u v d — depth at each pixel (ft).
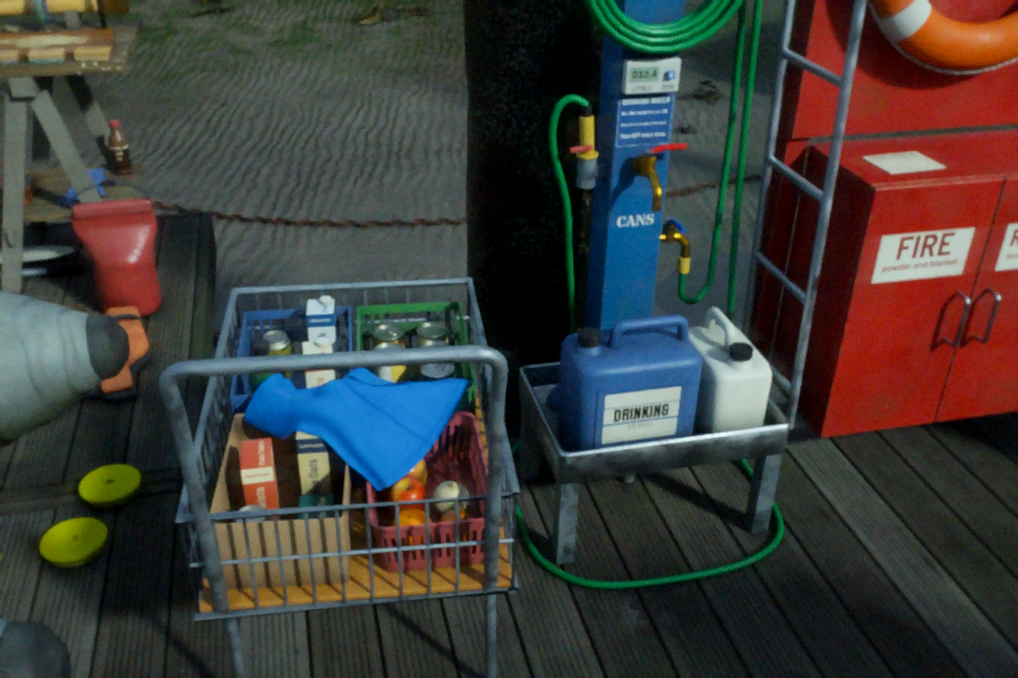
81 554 7.378
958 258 7.485
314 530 5.455
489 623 6.207
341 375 7.582
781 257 8.294
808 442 8.943
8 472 8.376
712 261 8.153
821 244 7.224
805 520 8.008
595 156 7.285
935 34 7.137
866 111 7.707
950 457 8.781
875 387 7.963
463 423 6.539
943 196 7.159
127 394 9.290
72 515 7.909
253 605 5.536
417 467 6.293
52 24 11.433
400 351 4.465
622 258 7.694
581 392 6.854
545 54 7.674
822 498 8.255
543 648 6.794
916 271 7.452
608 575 7.421
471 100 8.233
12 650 4.417
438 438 6.793
